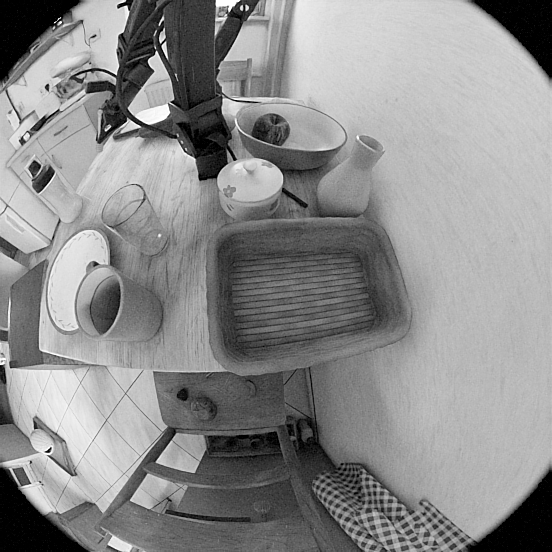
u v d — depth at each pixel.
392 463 0.218
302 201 0.314
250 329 0.237
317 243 0.268
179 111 0.181
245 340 0.231
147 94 0.653
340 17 0.155
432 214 0.194
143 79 0.191
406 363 0.253
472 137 0.097
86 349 0.195
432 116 0.138
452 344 0.167
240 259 0.267
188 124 0.207
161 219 0.285
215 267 0.197
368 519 0.113
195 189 0.313
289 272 0.268
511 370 0.074
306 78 0.477
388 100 0.199
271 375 0.490
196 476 0.237
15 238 0.567
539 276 0.056
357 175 0.216
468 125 0.095
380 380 0.321
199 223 0.289
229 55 0.611
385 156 0.259
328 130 0.339
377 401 0.321
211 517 0.202
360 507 0.184
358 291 0.269
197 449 0.688
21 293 0.359
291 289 0.260
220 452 0.649
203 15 0.062
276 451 0.661
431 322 0.208
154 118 0.380
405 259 0.260
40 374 0.567
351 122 0.324
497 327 0.105
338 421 0.510
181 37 0.080
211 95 0.190
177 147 0.356
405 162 0.219
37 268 0.421
